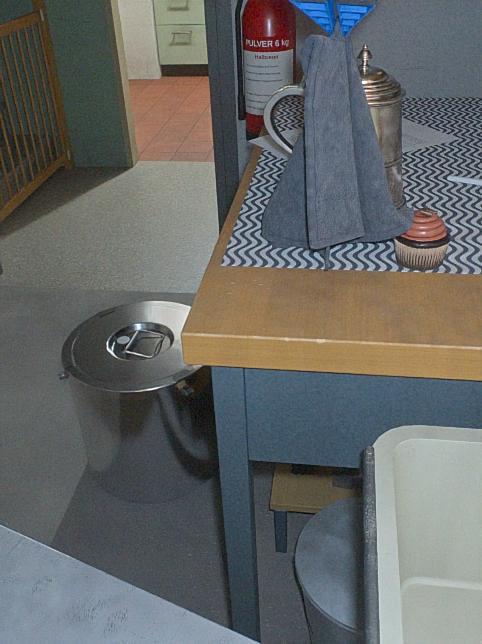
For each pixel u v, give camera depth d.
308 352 0.645
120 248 2.791
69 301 2.438
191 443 1.548
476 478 0.643
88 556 1.488
